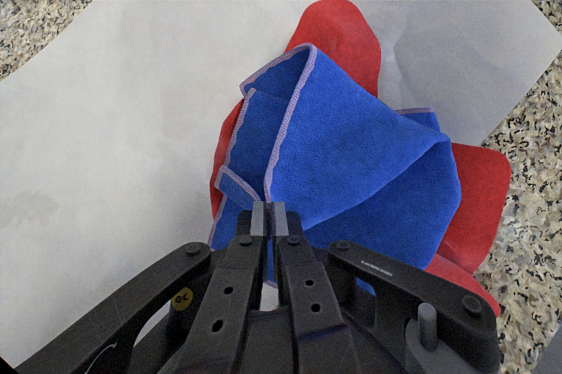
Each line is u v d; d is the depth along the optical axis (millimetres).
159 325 74
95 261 184
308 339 51
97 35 238
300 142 164
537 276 167
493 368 58
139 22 239
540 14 222
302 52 187
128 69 227
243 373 51
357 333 59
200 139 209
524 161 192
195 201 195
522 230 177
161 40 233
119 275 181
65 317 176
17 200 200
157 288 66
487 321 61
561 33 216
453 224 182
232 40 230
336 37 202
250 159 160
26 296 181
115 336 57
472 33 221
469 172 192
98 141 210
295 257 86
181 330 72
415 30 225
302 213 142
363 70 208
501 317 162
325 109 175
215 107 216
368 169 161
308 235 158
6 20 249
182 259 77
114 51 232
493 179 189
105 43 235
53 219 194
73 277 182
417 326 66
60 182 202
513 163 192
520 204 183
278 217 116
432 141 178
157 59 229
